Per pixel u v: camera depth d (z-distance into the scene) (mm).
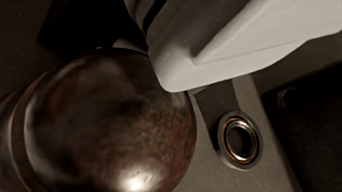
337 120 243
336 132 245
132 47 191
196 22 68
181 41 72
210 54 69
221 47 67
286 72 301
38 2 212
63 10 179
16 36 201
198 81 89
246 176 253
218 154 244
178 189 224
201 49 69
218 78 94
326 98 243
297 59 311
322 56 329
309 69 316
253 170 257
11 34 200
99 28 184
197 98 250
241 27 61
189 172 231
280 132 274
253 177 255
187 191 227
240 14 60
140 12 83
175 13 72
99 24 181
